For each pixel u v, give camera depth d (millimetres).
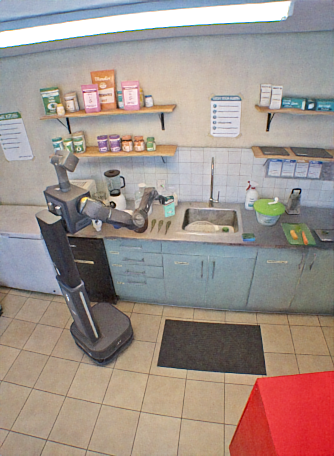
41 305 2677
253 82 1873
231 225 2425
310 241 1883
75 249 2268
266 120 2010
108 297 2558
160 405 1803
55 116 2026
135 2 753
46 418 1738
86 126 2291
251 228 2093
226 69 1857
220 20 826
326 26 1430
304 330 2245
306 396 850
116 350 2103
